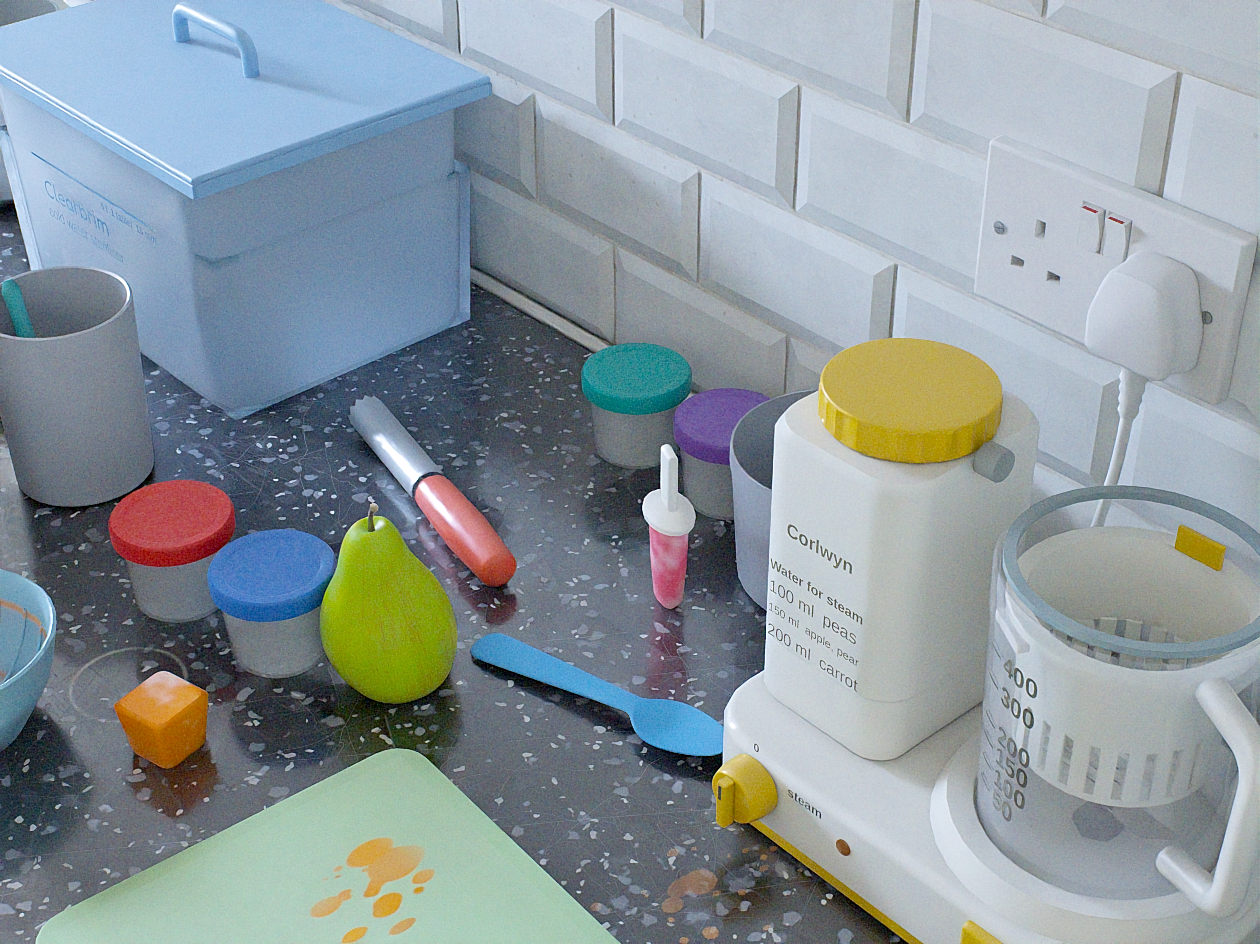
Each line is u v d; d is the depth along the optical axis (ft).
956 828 2.724
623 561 3.580
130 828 3.017
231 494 3.764
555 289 4.266
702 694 3.272
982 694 2.991
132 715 3.087
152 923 2.813
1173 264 2.916
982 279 3.247
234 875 2.891
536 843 2.986
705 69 3.621
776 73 3.503
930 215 3.326
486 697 3.268
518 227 4.284
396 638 3.147
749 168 3.632
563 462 3.850
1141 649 2.383
